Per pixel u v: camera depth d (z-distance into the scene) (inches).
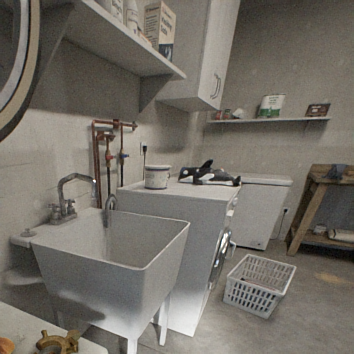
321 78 93.28
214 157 124.89
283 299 80.59
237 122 110.98
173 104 72.10
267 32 94.02
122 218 49.03
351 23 83.52
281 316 72.72
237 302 75.56
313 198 95.84
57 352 23.12
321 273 96.68
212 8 52.10
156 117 68.73
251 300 71.83
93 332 66.35
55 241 38.85
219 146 121.32
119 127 51.23
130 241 50.73
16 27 17.53
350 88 91.02
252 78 102.74
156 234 46.88
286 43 93.08
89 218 45.63
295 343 62.98
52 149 38.70
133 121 58.07
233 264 103.51
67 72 37.09
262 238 111.23
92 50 38.96
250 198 105.23
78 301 36.17
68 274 33.45
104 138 47.68
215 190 50.78
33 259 41.76
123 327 34.15
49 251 32.58
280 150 110.42
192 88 59.65
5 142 31.49
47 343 22.58
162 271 34.61
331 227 115.82
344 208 109.84
